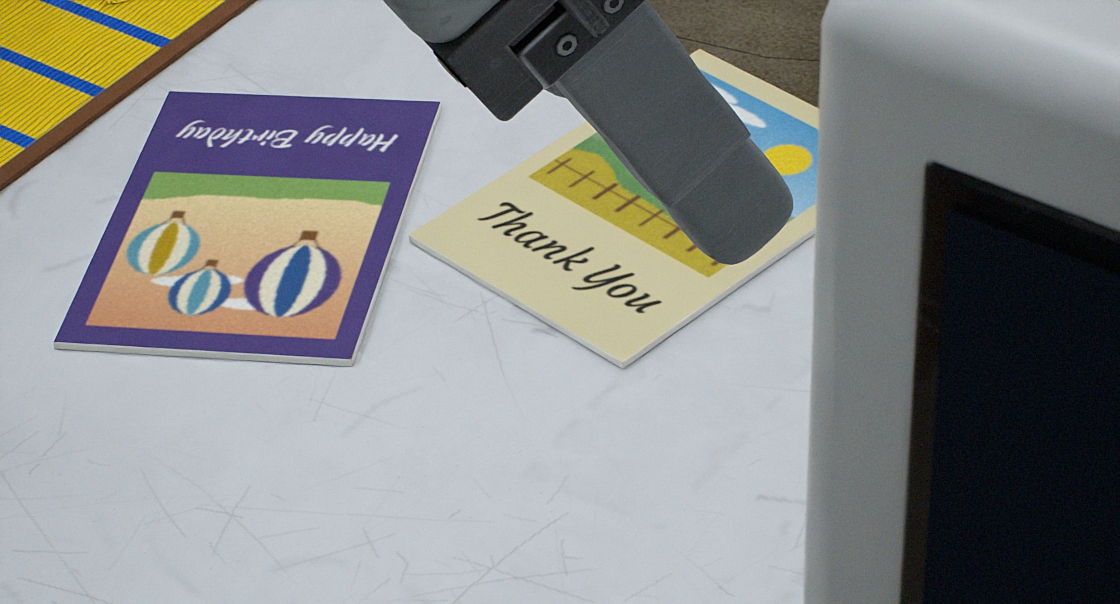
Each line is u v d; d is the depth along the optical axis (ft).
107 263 3.294
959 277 0.765
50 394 3.145
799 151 3.360
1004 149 0.741
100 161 3.459
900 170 0.766
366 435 3.060
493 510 2.962
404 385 3.116
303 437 3.065
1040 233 0.744
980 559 0.810
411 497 2.984
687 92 1.798
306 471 3.025
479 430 3.054
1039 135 0.732
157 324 3.206
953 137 0.749
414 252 3.286
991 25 0.737
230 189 3.382
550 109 3.473
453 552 2.920
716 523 2.925
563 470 2.999
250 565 2.926
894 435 0.813
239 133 3.463
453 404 3.088
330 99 3.502
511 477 2.997
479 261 3.249
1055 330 0.754
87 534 2.976
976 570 0.813
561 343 3.150
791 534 2.906
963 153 0.750
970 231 0.756
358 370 3.140
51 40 3.645
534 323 3.178
